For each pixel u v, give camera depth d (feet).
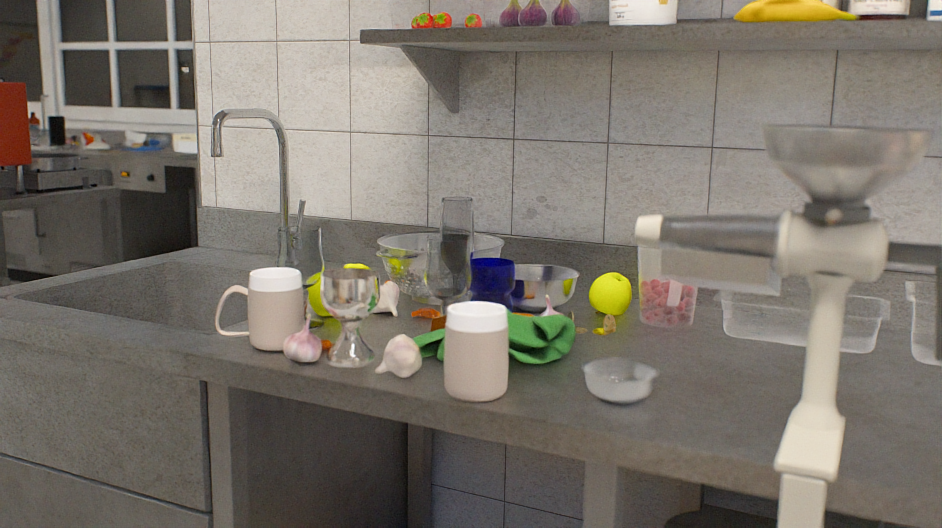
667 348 4.424
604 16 5.349
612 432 3.300
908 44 4.251
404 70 6.021
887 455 3.134
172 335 4.486
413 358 3.807
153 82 28.077
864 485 2.916
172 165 15.906
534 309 5.069
